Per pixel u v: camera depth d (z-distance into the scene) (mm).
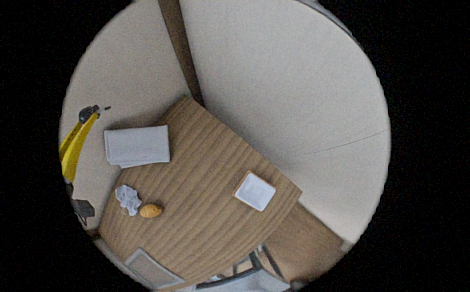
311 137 249
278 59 160
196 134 413
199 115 430
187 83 430
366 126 88
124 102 240
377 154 75
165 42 212
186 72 367
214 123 423
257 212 348
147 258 250
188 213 344
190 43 263
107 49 91
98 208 267
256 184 352
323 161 266
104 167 269
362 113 86
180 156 393
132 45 142
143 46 170
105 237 238
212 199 360
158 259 266
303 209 927
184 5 124
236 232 328
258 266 273
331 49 71
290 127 293
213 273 263
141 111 326
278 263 734
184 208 348
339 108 129
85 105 116
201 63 332
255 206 311
